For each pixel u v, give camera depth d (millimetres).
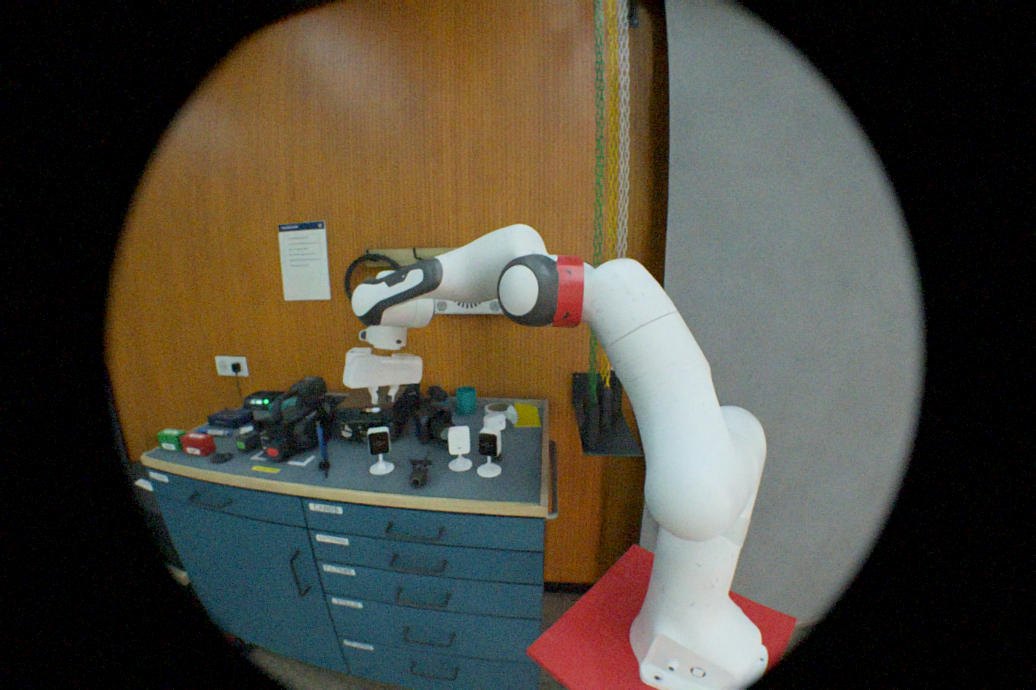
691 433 382
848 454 992
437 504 788
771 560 1092
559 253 1232
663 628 452
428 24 1107
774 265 908
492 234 588
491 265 577
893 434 963
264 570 903
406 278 647
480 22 1092
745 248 907
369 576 860
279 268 1340
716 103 838
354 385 800
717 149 863
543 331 1293
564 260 495
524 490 817
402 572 849
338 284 1330
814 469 1013
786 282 913
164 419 1565
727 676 395
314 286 1337
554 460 1123
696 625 430
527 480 857
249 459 922
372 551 841
